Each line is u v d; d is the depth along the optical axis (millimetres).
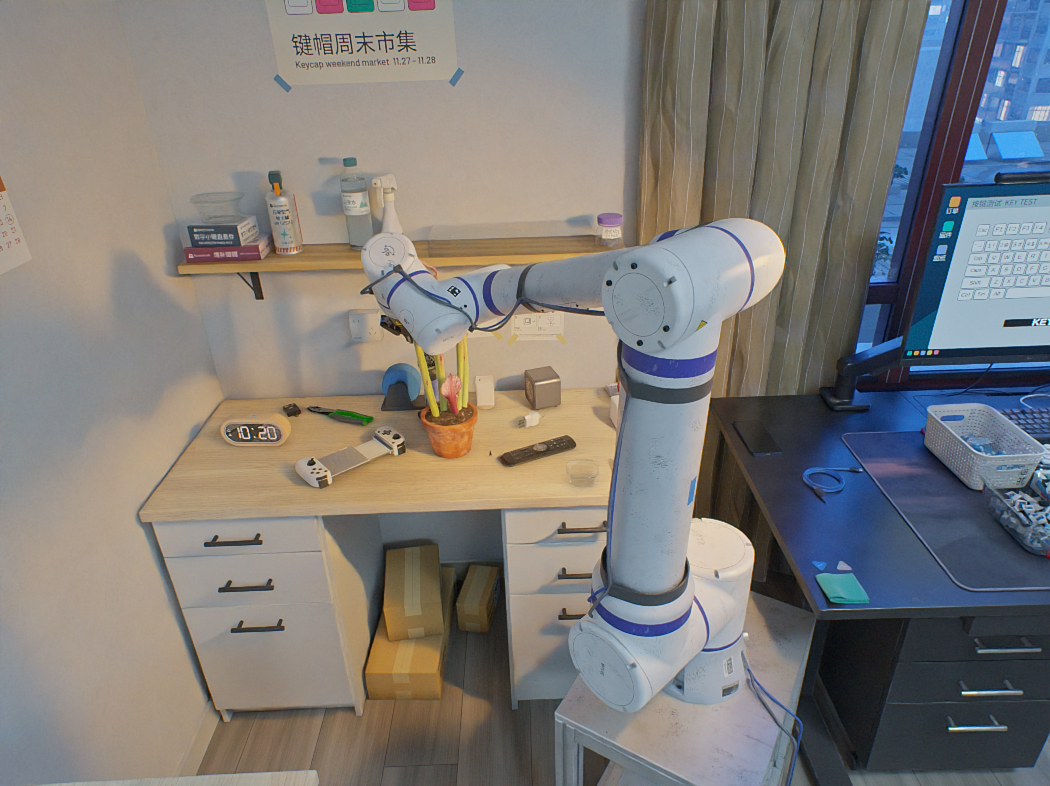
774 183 1729
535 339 2017
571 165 1792
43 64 1356
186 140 1748
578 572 1715
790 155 1698
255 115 1723
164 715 1707
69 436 1385
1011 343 1679
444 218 1849
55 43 1394
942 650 1531
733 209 1749
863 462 1677
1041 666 1559
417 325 1250
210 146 1755
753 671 1344
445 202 1830
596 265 1084
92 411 1460
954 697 1602
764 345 1925
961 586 1318
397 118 1732
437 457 1751
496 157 1780
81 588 1408
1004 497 1499
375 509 1597
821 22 1592
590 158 1785
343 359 2035
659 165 1737
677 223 1778
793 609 1478
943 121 1836
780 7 1565
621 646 1061
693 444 912
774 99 1648
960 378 2193
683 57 1607
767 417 1877
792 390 1997
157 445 1708
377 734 1914
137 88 1683
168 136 1743
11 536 1226
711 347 848
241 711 1991
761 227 892
